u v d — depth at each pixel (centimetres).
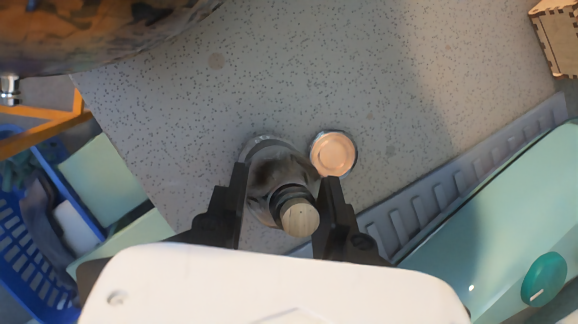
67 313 94.0
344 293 8.8
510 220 22.6
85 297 9.6
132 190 88.2
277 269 9.2
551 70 27.0
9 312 114.0
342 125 24.7
